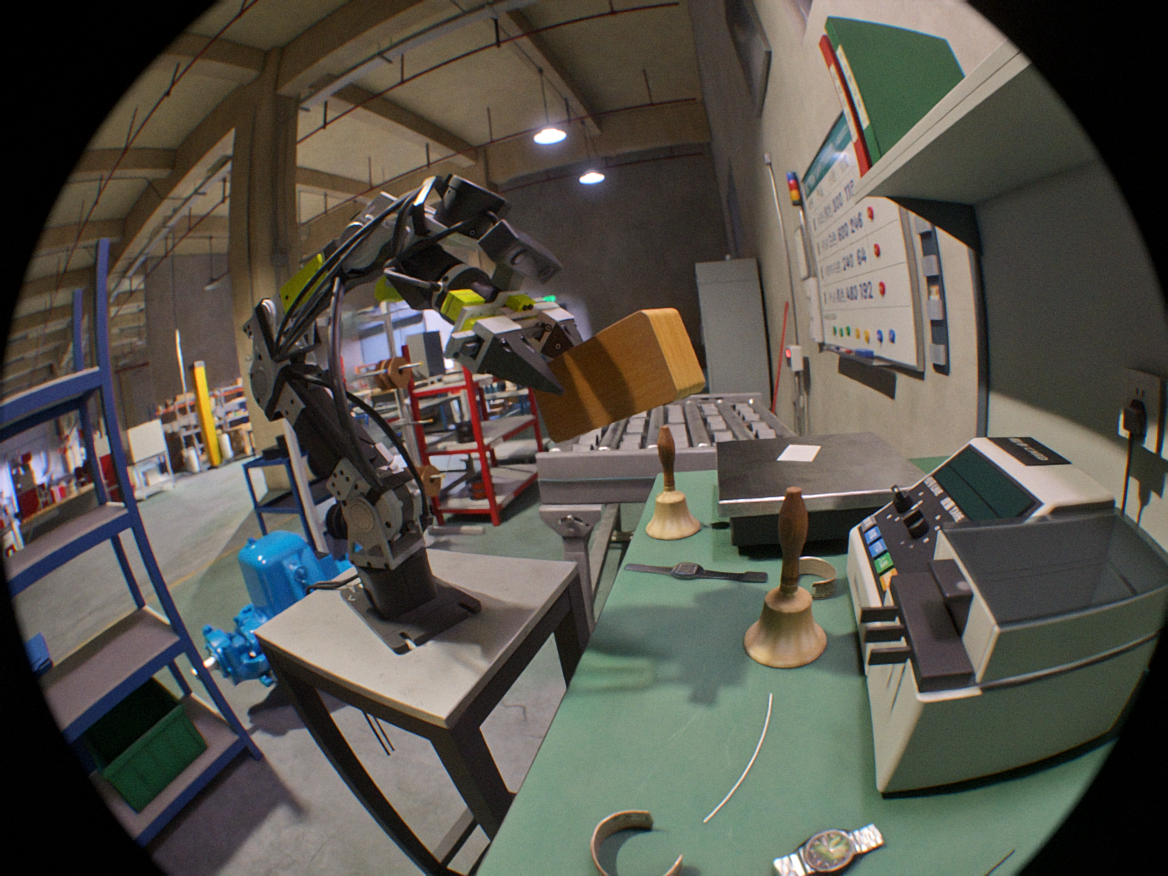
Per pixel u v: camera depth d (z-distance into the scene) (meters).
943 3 0.296
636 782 0.279
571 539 1.539
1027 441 0.340
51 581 2.376
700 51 5.377
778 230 3.166
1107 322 0.292
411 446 2.949
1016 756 0.161
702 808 0.246
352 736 1.283
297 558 1.457
